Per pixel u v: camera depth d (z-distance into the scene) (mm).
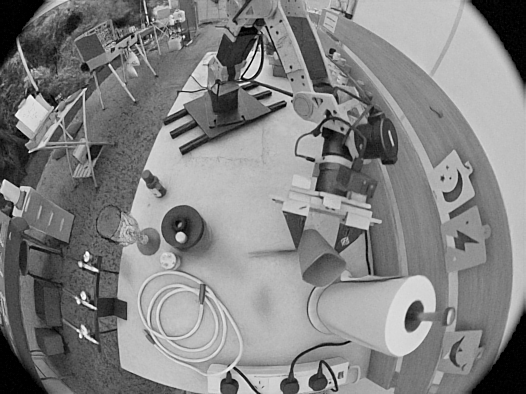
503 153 96
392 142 201
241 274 370
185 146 487
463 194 140
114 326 786
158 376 233
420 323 124
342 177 214
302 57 206
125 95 1871
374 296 181
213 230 408
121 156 1396
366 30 313
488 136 138
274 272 375
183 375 248
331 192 266
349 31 403
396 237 316
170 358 261
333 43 549
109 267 977
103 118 1634
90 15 1072
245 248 395
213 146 512
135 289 329
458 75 173
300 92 244
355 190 197
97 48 893
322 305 309
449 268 147
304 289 360
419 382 91
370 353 279
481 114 143
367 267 383
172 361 262
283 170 488
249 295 351
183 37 2591
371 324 154
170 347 279
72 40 1148
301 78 230
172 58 2338
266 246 399
